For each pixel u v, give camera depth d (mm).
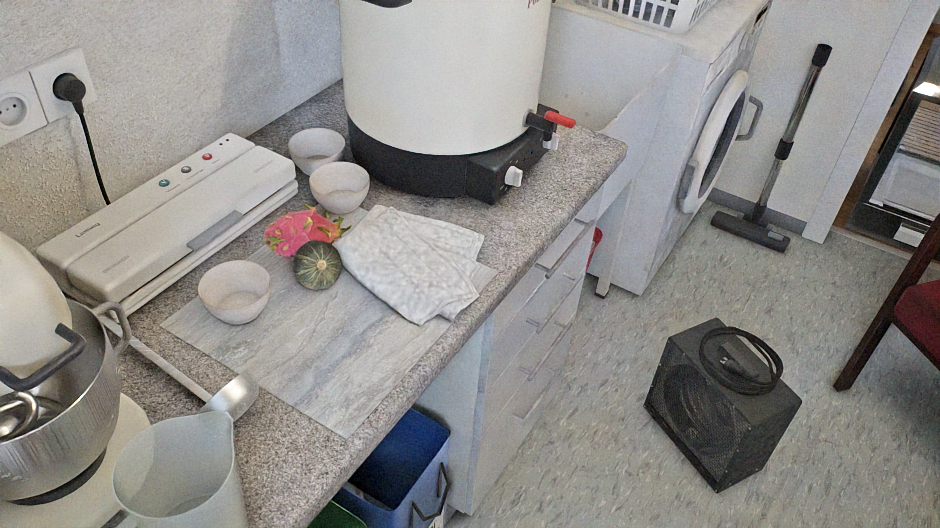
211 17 1245
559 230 1314
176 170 1220
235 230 1199
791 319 2401
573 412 2088
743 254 2622
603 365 2218
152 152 1252
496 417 1571
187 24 1209
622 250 2357
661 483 1939
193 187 1190
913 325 1871
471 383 1427
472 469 1608
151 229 1112
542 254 1380
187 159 1244
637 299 2429
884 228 2677
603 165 1427
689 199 2235
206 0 1222
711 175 2453
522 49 1166
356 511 1421
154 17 1151
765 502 1915
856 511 1911
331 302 1123
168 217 1134
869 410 2150
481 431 1510
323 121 1485
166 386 997
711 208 2805
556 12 1987
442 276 1131
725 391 1787
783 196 2671
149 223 1122
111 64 1119
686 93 1951
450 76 1142
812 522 1881
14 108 1016
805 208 2652
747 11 2054
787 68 2418
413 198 1321
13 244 684
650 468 1970
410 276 1127
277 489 897
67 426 736
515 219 1294
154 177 1205
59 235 1092
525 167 1338
